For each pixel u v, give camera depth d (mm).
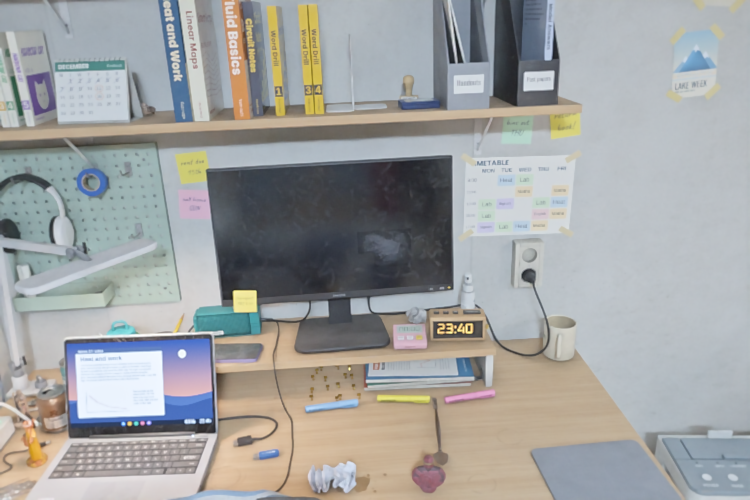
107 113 1269
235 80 1227
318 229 1404
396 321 1571
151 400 1312
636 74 1468
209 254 1556
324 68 1420
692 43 1449
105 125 1248
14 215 1476
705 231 1617
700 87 1486
